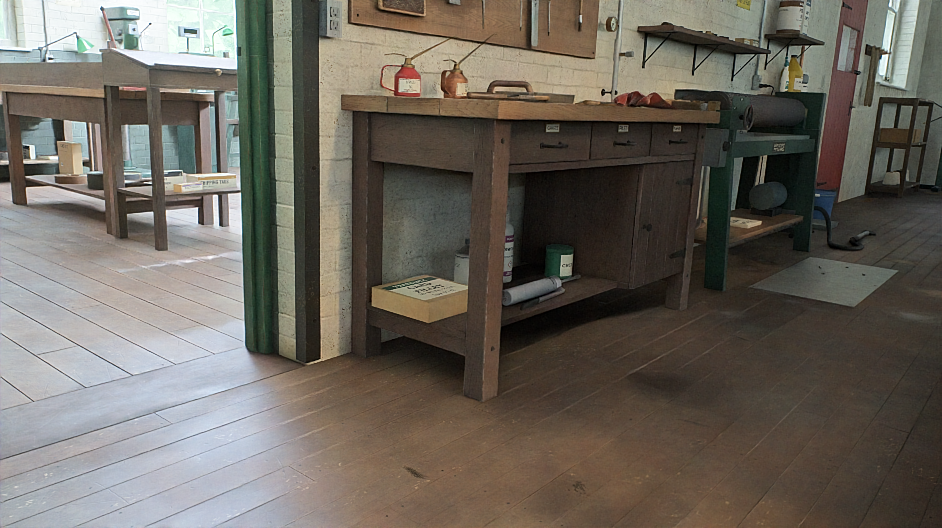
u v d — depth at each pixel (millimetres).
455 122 2059
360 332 2438
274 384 2195
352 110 2252
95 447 1762
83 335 2551
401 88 2265
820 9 6045
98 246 3990
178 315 2827
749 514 1593
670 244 3015
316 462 1737
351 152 2353
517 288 2439
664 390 2281
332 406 2055
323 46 2196
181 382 2177
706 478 1742
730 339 2830
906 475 1800
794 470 1800
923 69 10130
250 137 2307
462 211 2844
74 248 3914
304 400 2088
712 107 3481
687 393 2267
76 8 6977
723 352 2671
